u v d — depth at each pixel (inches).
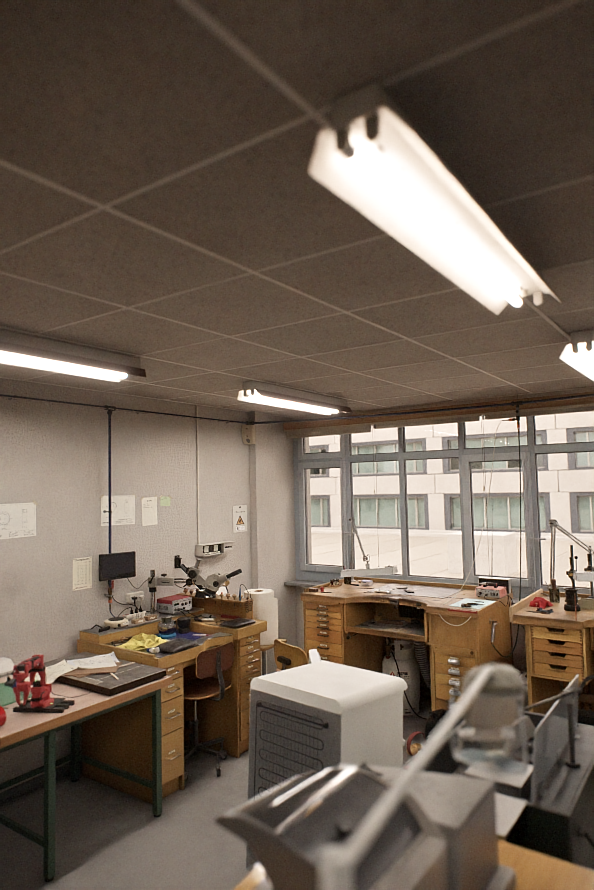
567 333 115.49
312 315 99.14
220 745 162.44
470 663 159.56
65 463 159.66
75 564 160.39
